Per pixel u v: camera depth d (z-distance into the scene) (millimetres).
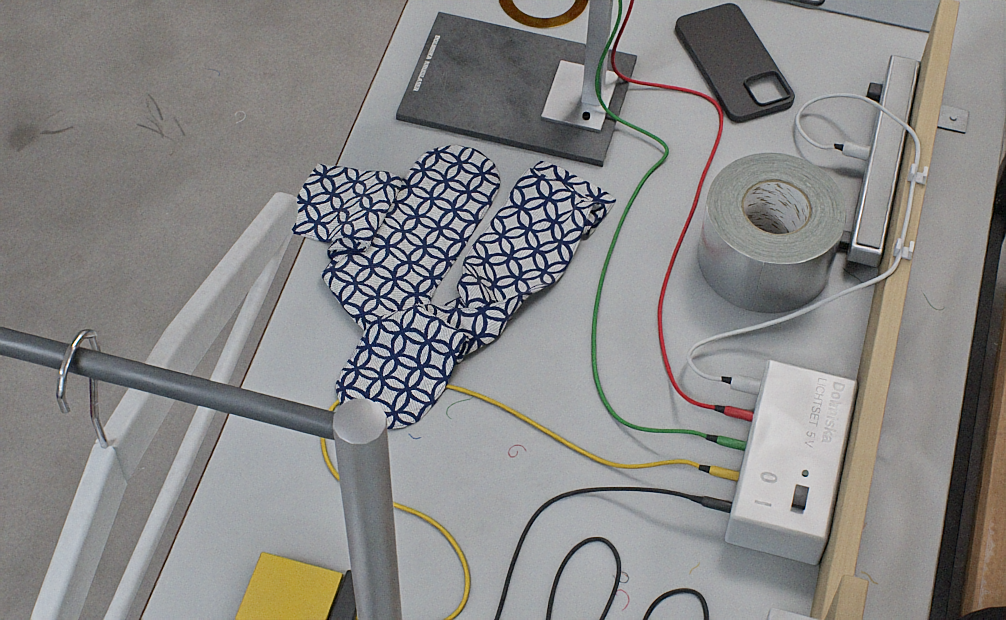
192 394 710
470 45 1844
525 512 1547
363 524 750
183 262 2667
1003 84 1842
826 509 1499
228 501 1547
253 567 1512
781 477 1515
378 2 2980
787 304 1662
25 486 2446
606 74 1818
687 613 1496
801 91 1831
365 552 773
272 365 1627
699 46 1850
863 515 1429
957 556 2416
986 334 2408
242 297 915
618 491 1561
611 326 1660
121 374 714
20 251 2672
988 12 1900
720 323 1664
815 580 1516
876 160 1729
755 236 1621
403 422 1591
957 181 1768
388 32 2942
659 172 1766
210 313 868
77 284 2640
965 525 2443
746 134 1796
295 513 1542
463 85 1812
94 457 779
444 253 1700
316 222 1717
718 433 1596
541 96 1806
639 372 1632
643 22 1881
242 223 2711
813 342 1654
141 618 1484
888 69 1804
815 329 1663
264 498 1549
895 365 1642
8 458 2471
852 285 1692
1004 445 1538
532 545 1529
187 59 2899
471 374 1626
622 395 1617
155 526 878
